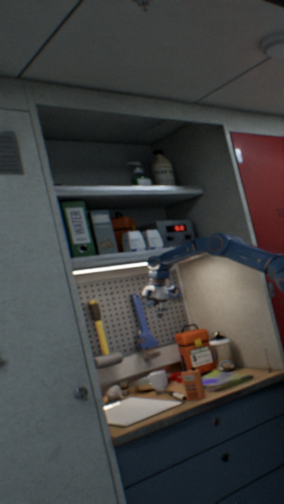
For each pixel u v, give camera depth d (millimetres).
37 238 1320
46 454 1228
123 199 1864
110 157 2105
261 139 2001
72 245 1641
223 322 2050
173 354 2118
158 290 1727
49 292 1313
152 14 1164
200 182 2027
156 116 1672
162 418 1447
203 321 2150
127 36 1247
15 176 1314
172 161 2145
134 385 1841
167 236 1964
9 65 1299
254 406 1703
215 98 1790
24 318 1258
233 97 1809
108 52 1315
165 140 2160
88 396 1326
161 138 2180
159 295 1720
